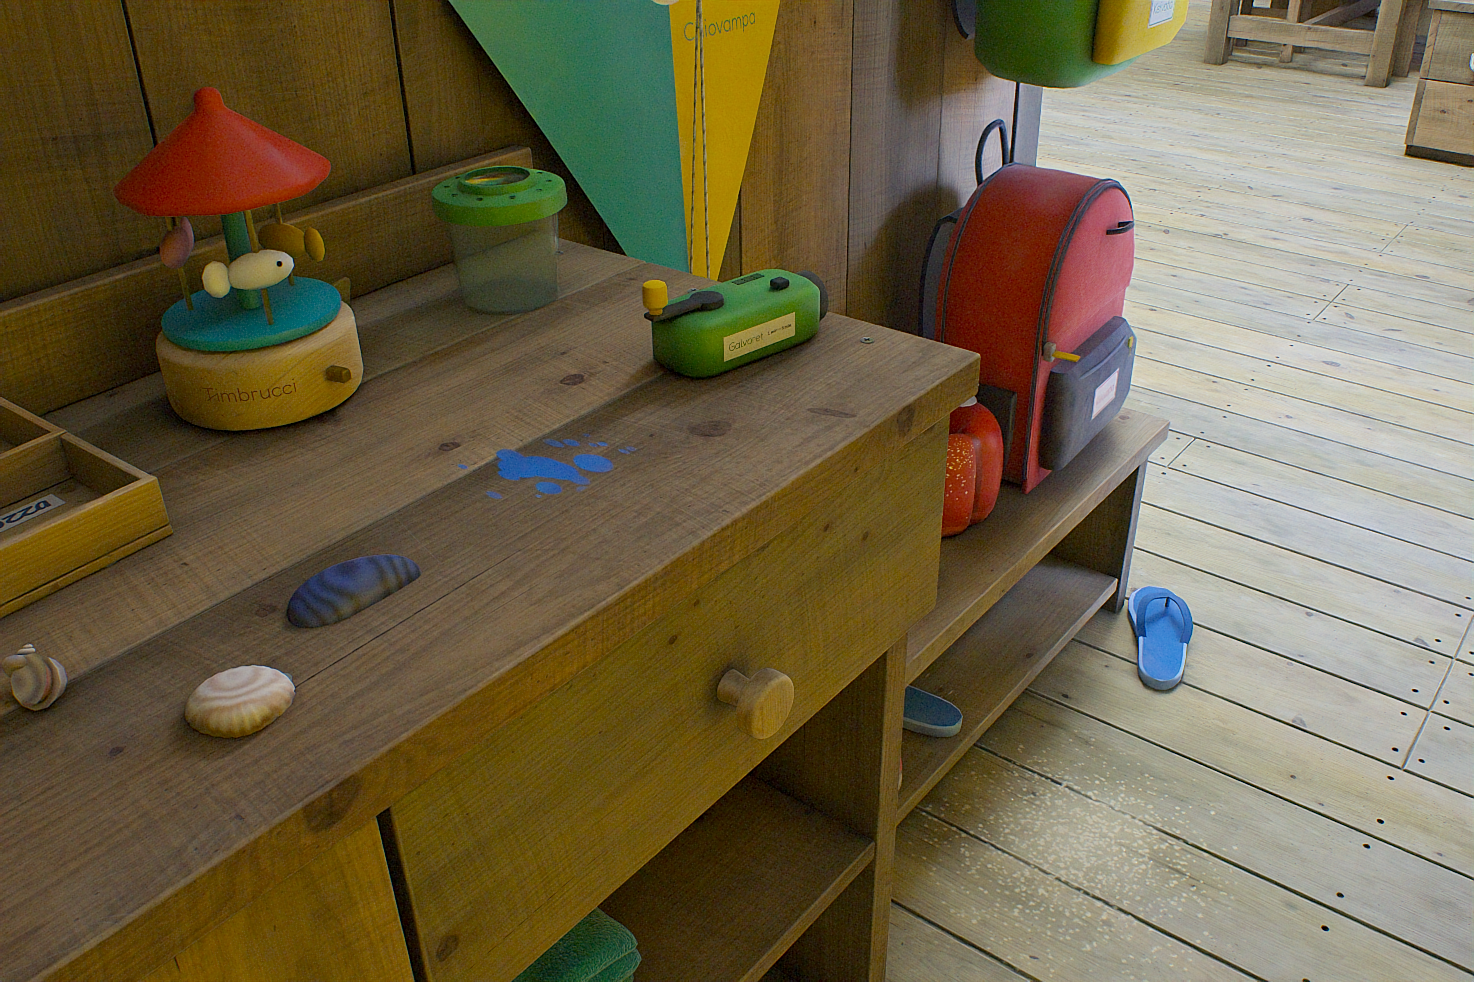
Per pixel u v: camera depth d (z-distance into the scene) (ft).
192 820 1.519
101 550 1.992
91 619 1.885
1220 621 5.894
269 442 2.373
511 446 2.342
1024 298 4.615
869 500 2.543
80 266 2.533
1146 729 5.254
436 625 1.862
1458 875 4.516
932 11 4.741
